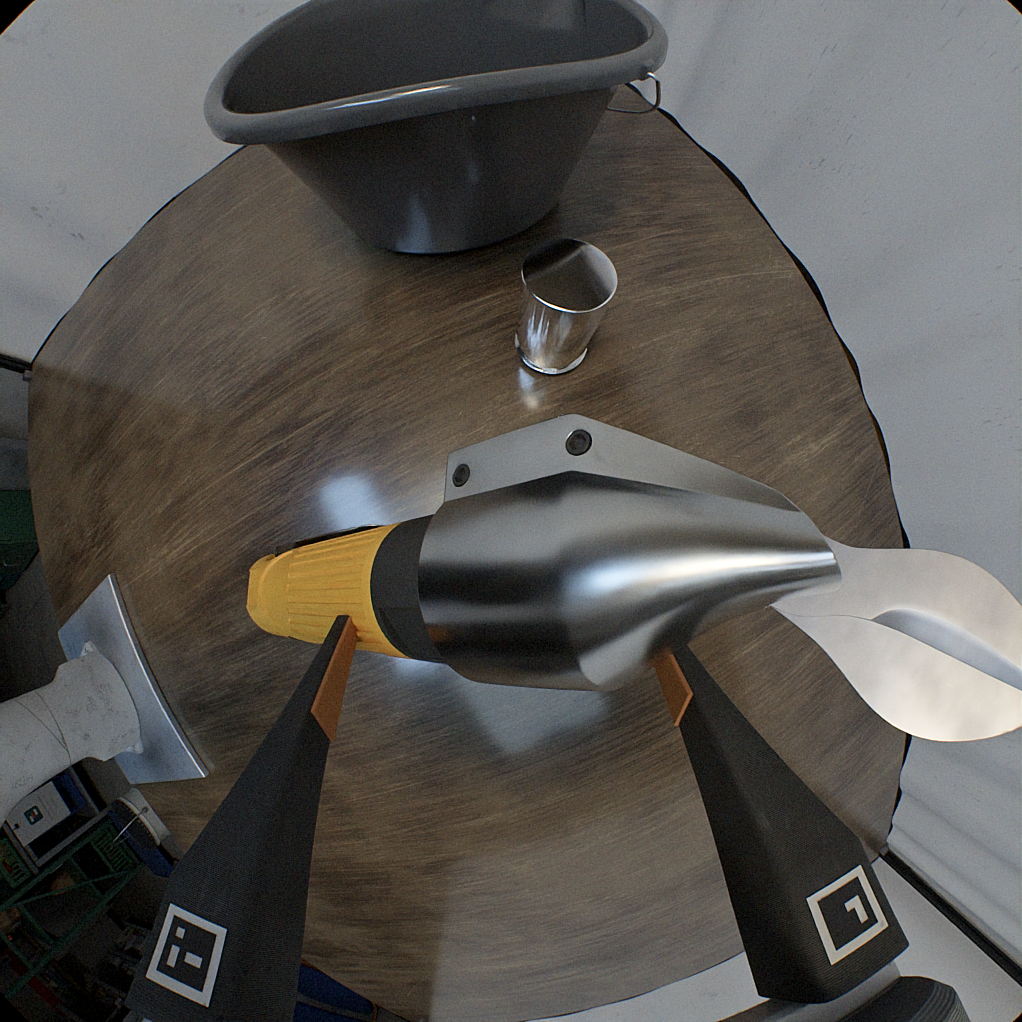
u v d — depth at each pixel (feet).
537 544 0.217
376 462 1.114
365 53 0.555
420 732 1.124
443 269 1.114
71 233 0.674
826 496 1.169
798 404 1.162
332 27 0.403
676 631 0.202
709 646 1.155
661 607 0.191
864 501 1.178
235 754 1.097
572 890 1.152
